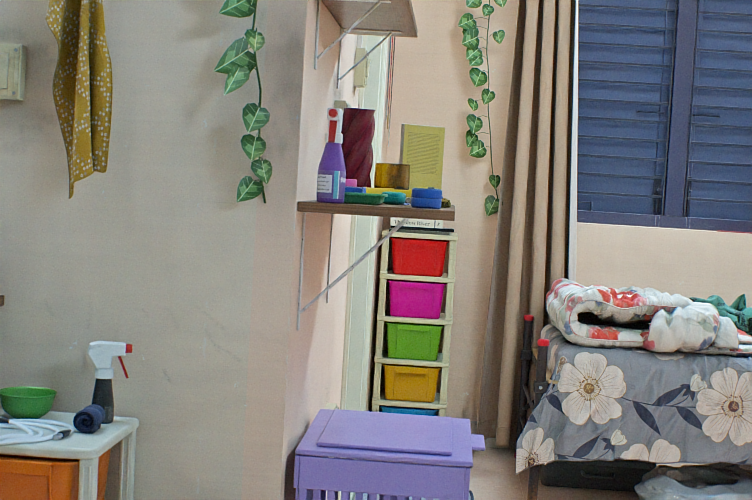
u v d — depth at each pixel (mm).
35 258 2169
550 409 3935
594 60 4927
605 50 4925
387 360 4611
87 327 2169
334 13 2474
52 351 2175
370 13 2443
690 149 4911
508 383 4735
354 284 4187
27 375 2181
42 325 2174
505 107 4827
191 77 2134
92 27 2094
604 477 4245
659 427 3910
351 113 2619
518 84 4808
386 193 2368
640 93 4924
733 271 4803
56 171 2158
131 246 2156
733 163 4857
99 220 2158
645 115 4926
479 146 4769
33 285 2171
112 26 2138
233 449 2164
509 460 4684
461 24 4715
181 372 2162
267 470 2162
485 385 4815
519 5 4785
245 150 2068
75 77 2111
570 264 4716
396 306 4614
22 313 2175
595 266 4836
